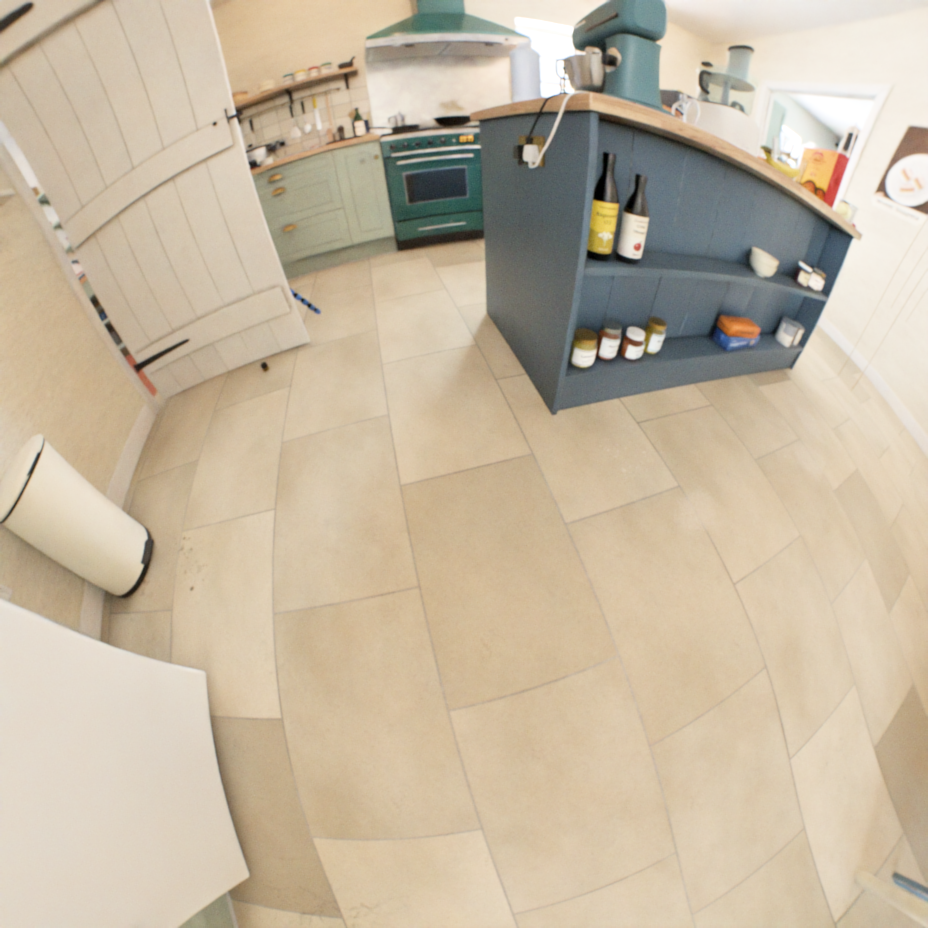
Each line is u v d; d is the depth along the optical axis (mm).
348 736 563
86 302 716
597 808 422
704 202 611
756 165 366
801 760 312
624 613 685
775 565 677
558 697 594
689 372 1059
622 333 999
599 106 324
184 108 406
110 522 672
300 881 292
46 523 418
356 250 2047
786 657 517
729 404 1053
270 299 1194
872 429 916
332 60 1022
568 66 406
